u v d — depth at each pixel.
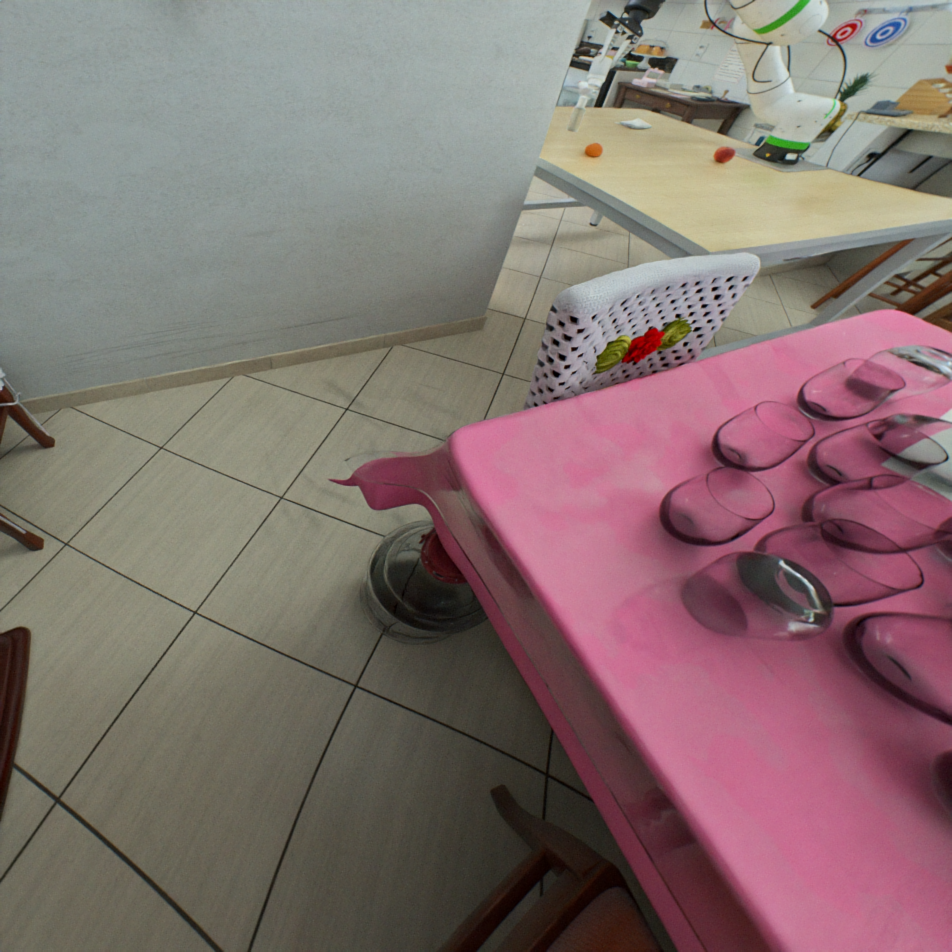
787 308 2.225
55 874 0.750
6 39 0.749
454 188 1.357
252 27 0.860
